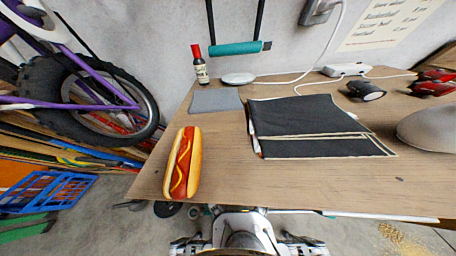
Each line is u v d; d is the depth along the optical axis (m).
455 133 0.116
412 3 0.259
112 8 0.288
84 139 0.289
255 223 0.523
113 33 0.335
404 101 0.227
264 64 0.395
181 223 0.750
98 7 0.287
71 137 0.273
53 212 0.823
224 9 0.281
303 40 0.330
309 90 0.299
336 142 0.159
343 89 0.285
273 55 0.369
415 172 0.131
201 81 0.384
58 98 0.243
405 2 0.258
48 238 0.762
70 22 0.316
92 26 0.322
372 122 0.194
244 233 0.485
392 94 0.248
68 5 0.287
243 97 0.307
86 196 0.948
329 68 0.340
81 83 0.322
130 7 0.285
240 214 0.555
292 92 0.300
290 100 0.234
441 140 0.124
